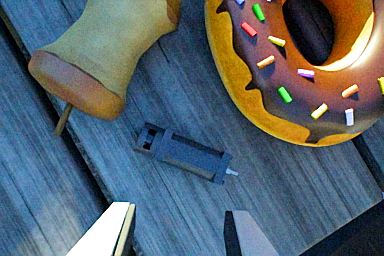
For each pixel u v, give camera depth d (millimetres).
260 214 156
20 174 140
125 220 89
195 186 152
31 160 141
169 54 155
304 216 159
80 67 113
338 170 164
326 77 129
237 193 155
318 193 161
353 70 132
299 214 159
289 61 124
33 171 141
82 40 117
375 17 137
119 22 121
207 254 150
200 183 152
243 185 155
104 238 79
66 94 114
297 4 168
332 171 163
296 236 158
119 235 83
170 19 130
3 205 138
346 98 128
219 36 133
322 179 162
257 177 157
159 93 153
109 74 118
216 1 133
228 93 145
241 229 87
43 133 143
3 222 138
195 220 150
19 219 139
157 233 147
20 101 143
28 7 146
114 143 147
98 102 116
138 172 148
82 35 119
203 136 154
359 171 166
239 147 157
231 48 129
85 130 146
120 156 147
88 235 80
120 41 122
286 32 127
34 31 146
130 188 147
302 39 173
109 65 119
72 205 142
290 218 158
